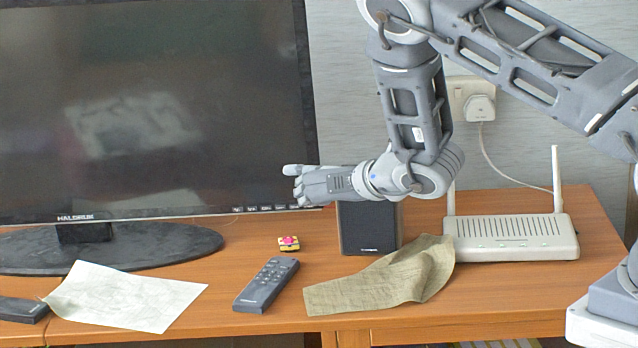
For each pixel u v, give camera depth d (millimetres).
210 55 1661
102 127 1722
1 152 1742
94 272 1784
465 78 1948
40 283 1777
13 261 1818
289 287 1725
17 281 1787
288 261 1766
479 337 1674
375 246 1775
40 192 1783
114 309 1693
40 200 1791
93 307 1701
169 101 1701
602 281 1190
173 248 1830
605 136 1117
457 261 1752
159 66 1669
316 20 1903
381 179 1474
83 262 1794
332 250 1825
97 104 1701
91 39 1644
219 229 1913
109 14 1624
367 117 2005
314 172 1559
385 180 1472
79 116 1711
